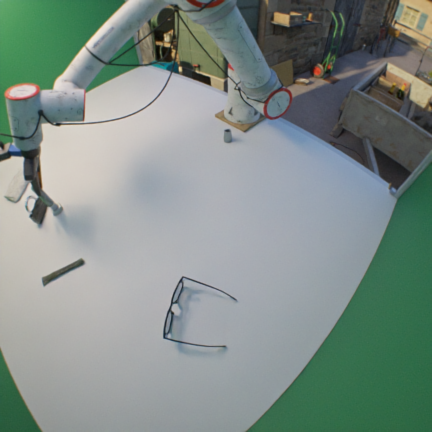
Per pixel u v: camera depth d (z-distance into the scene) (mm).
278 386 382
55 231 584
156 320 463
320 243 561
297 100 2588
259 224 595
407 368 153
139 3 345
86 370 386
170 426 333
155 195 649
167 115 875
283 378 391
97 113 928
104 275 517
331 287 497
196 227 591
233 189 657
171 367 407
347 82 3054
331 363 318
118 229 589
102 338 432
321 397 252
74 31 773
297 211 615
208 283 512
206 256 548
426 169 485
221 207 624
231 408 359
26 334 411
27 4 490
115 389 370
